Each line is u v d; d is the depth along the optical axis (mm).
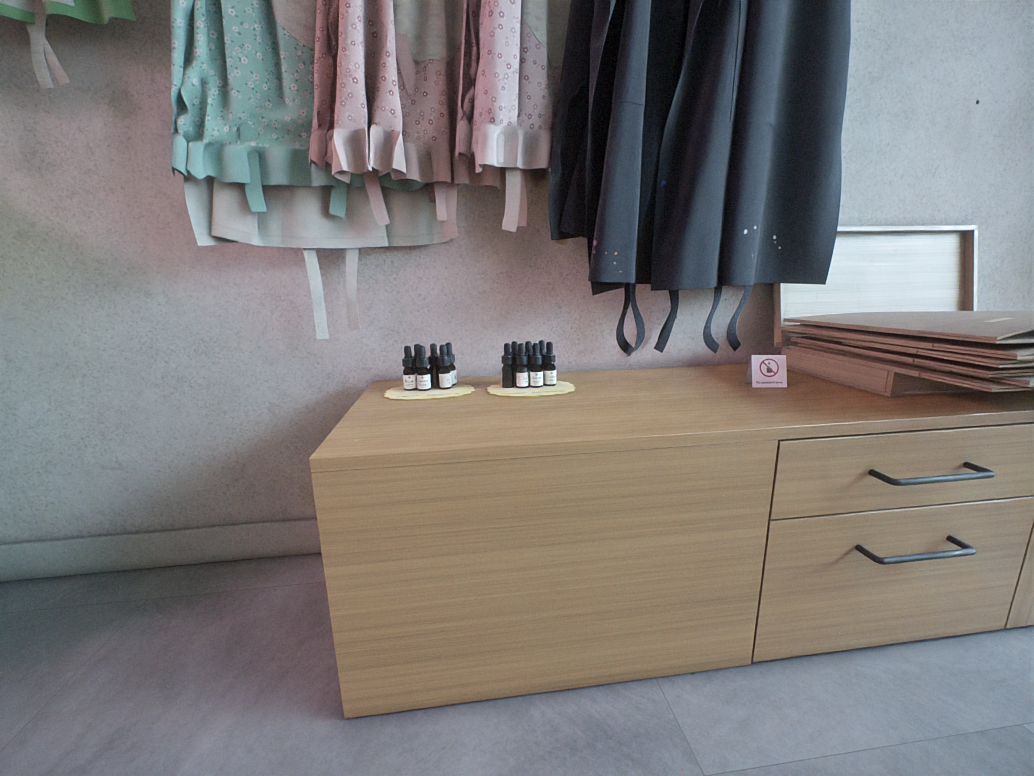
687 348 1051
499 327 984
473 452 571
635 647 675
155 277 876
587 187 817
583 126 824
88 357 893
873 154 1002
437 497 579
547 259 963
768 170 908
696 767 570
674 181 861
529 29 751
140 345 900
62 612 867
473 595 619
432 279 943
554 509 604
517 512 598
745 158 843
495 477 582
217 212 781
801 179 913
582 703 658
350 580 590
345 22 675
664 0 784
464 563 606
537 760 582
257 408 958
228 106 735
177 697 682
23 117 791
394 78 719
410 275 935
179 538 988
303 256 901
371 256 917
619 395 803
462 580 611
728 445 616
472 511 589
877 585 708
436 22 745
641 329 953
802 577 685
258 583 938
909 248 1050
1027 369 612
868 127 986
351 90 699
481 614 627
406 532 584
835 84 850
